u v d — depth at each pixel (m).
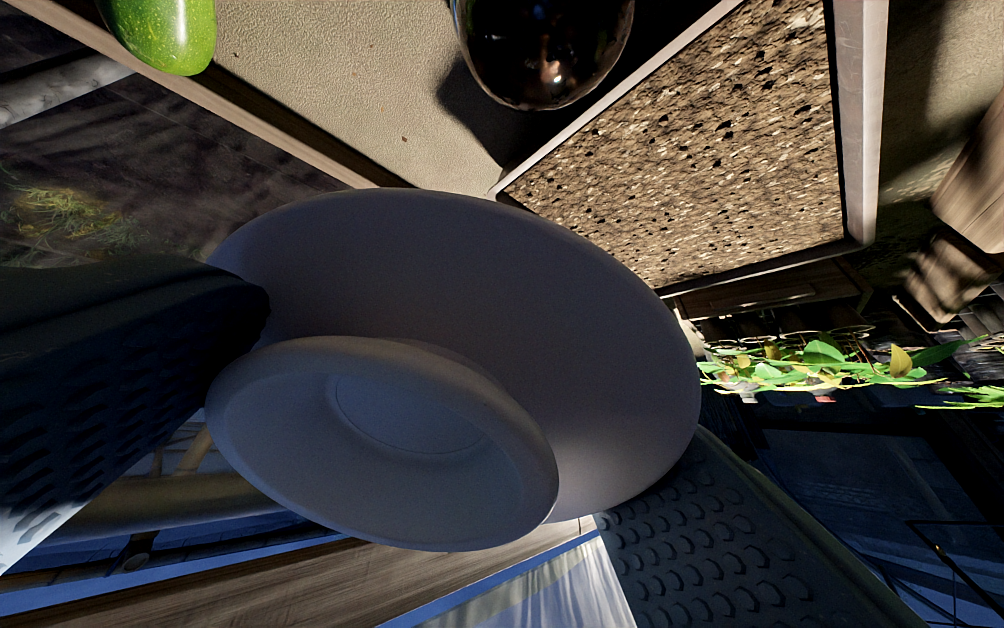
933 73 0.202
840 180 0.258
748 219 0.297
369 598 0.255
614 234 0.330
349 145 0.280
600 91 0.203
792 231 0.313
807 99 0.187
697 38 0.161
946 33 0.181
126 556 1.227
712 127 0.207
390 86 0.227
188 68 0.187
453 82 0.222
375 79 0.223
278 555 0.238
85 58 0.242
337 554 0.251
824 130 0.206
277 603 0.216
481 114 0.245
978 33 0.181
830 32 0.162
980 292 0.342
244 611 0.204
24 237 1.689
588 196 0.277
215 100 0.215
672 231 0.321
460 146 0.276
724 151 0.225
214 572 0.210
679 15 0.181
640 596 0.051
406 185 0.321
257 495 0.258
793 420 2.111
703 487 0.053
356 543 0.266
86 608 0.168
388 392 0.057
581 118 0.194
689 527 0.052
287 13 0.189
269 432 0.051
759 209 0.283
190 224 1.485
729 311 0.445
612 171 0.248
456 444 0.060
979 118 0.231
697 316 0.472
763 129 0.207
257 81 0.229
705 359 1.005
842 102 0.191
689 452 0.058
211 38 0.180
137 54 0.175
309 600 0.229
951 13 0.173
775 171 0.240
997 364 0.471
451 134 0.264
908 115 0.230
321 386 0.056
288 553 0.242
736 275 0.392
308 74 0.223
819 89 0.181
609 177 0.254
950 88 0.211
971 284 0.336
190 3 0.160
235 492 0.250
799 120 0.200
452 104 0.238
